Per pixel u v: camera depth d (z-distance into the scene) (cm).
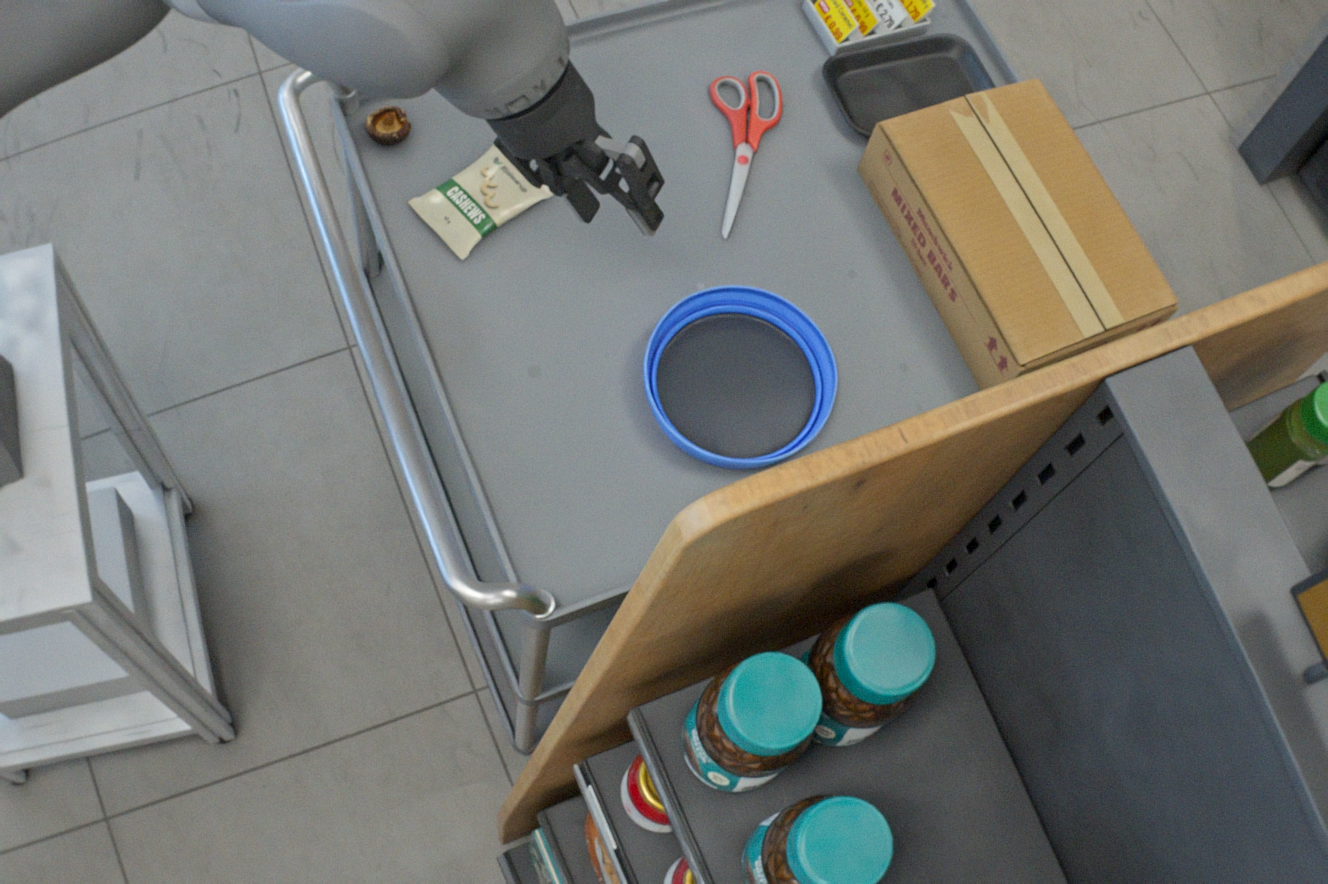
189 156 227.7
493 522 117.9
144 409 208.8
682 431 125.5
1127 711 84.1
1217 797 76.2
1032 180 130.2
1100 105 256.9
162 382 210.9
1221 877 78.0
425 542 206.4
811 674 86.9
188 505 198.6
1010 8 263.9
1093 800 92.2
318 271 221.9
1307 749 67.4
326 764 191.3
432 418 160.7
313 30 80.6
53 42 99.3
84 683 166.8
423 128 135.3
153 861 182.0
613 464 123.7
